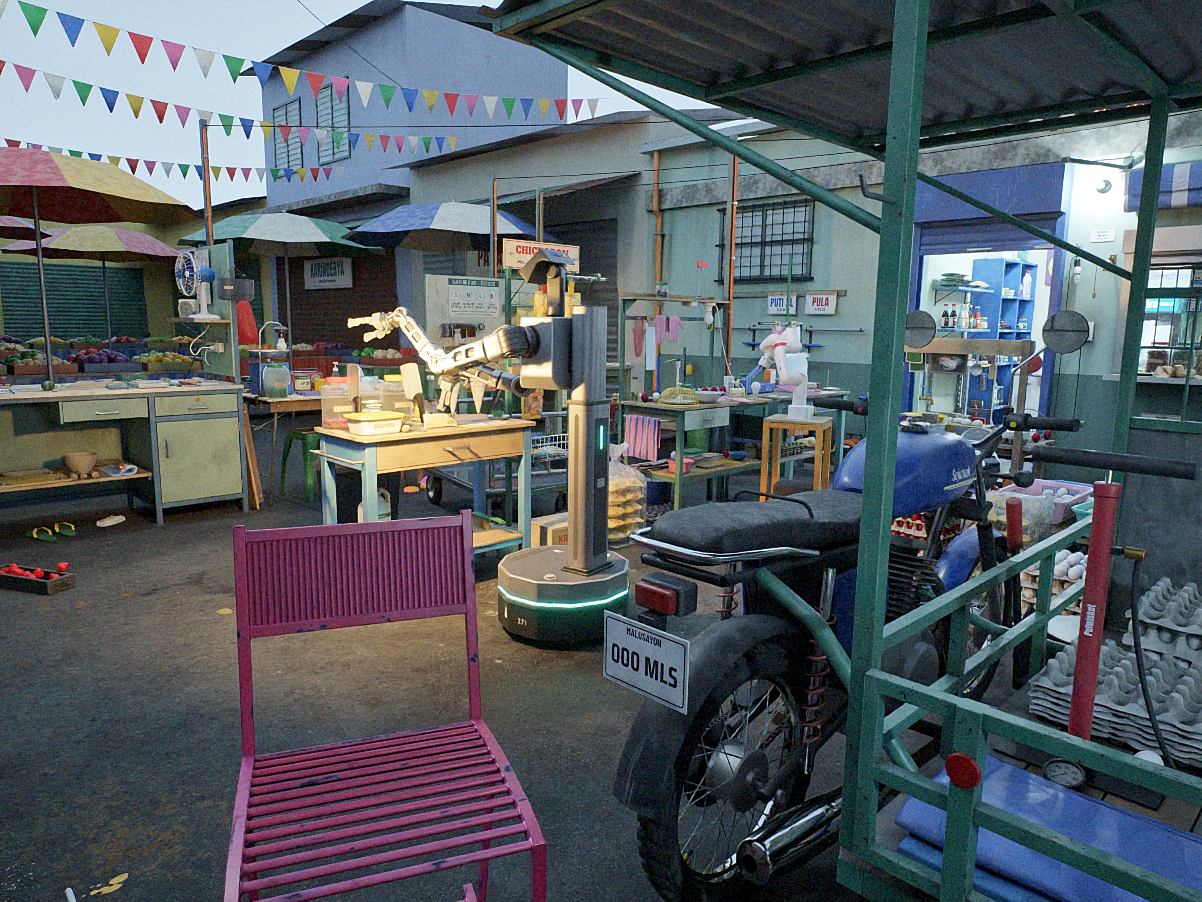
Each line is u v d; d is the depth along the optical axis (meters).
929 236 6.176
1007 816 0.943
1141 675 1.241
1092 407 5.561
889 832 1.164
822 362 7.013
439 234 9.108
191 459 4.744
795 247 7.074
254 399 5.503
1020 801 1.183
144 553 4.115
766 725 1.691
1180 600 1.657
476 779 1.278
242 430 4.928
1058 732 0.898
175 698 2.558
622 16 1.474
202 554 4.113
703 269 7.836
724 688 1.537
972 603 3.509
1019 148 5.683
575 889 1.723
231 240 4.761
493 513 4.520
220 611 3.299
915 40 0.949
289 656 2.888
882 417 1.024
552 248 4.110
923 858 1.085
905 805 1.162
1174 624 1.595
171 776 2.124
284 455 5.464
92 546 4.226
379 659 2.874
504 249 3.900
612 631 1.458
